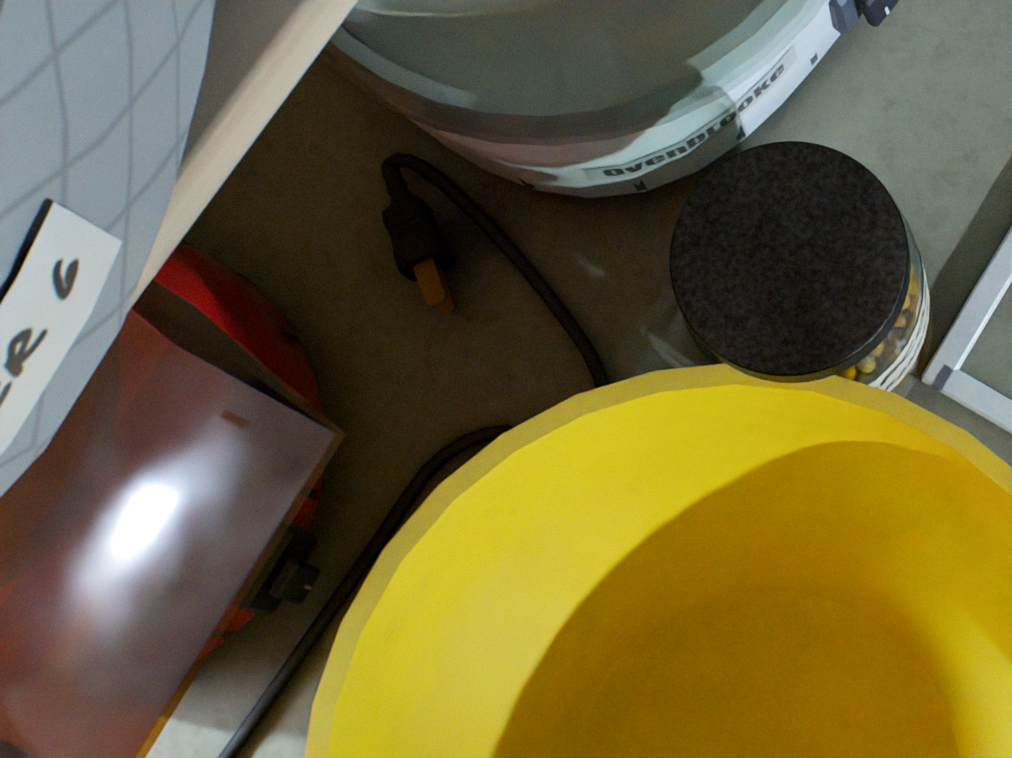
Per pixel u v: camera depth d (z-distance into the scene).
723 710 0.880
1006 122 0.925
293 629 0.896
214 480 0.816
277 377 0.860
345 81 0.941
